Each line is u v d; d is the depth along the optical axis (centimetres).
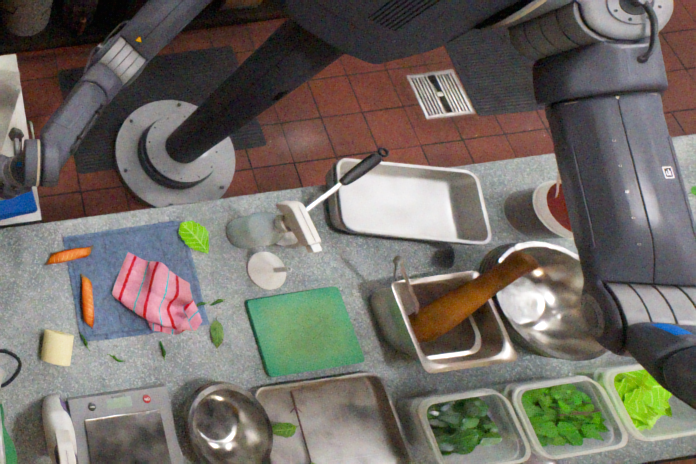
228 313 87.5
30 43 202.0
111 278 89.7
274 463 77.4
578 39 60.6
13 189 81.6
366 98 197.6
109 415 80.6
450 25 70.9
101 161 191.1
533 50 66.4
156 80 202.6
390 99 197.1
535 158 95.7
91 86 86.1
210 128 141.4
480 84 198.0
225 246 91.5
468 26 70.0
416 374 83.4
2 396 83.9
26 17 187.0
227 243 91.7
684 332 49.9
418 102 196.4
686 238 54.0
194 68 204.0
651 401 76.4
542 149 188.3
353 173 87.7
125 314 87.5
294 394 82.7
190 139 155.3
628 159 57.0
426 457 79.2
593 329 59.5
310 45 92.8
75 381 84.4
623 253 56.6
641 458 78.4
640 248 55.6
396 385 82.9
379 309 84.4
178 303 84.7
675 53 200.7
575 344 77.6
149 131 179.8
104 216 94.1
